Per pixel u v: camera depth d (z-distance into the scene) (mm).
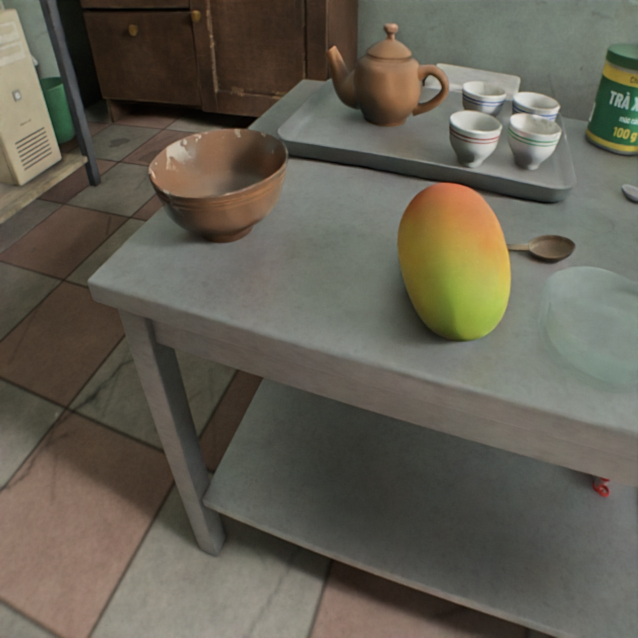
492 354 323
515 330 340
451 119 510
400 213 457
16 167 1286
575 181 463
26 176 1326
